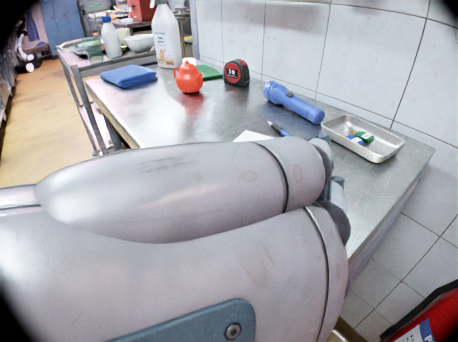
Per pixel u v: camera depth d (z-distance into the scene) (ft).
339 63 1.660
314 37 1.722
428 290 1.752
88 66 2.573
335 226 0.201
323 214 0.198
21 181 5.493
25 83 12.990
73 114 8.672
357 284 2.424
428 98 1.295
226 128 1.488
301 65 1.921
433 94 1.264
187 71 1.857
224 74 2.129
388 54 1.374
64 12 16.738
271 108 1.732
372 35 1.398
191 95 1.948
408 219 1.702
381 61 1.426
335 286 0.188
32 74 14.721
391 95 1.467
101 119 4.016
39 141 7.093
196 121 1.567
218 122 1.554
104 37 2.760
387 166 1.172
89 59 3.005
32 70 15.508
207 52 2.867
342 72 1.671
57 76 13.502
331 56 1.684
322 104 1.798
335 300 0.192
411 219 1.684
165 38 2.420
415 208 1.626
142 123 1.550
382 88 1.495
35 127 7.923
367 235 0.840
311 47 1.779
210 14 2.525
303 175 0.174
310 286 0.164
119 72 2.320
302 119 1.588
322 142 0.266
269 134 1.426
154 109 1.729
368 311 2.439
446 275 1.581
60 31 17.300
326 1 1.525
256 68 2.337
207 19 2.602
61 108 9.227
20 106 9.792
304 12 1.690
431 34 1.134
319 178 0.183
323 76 1.807
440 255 1.579
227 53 2.585
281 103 1.714
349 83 1.665
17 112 9.229
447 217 1.453
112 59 2.718
